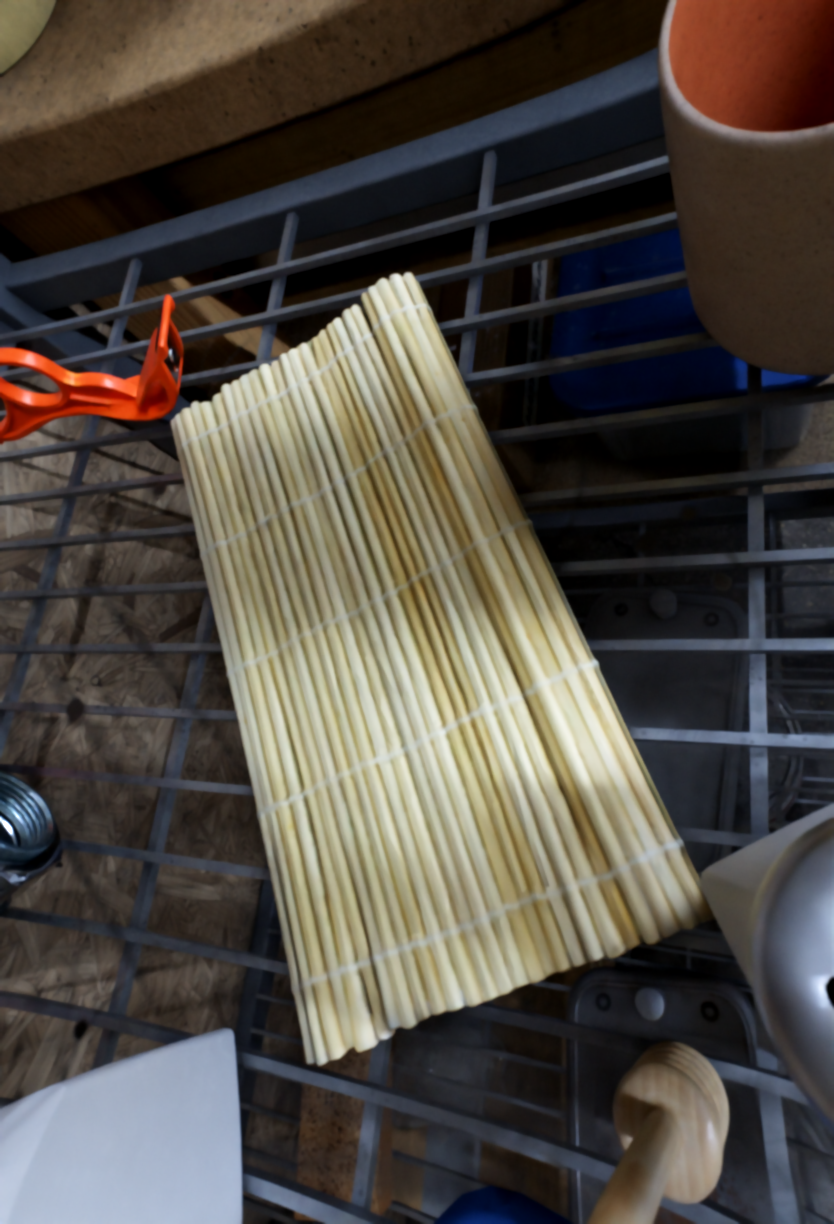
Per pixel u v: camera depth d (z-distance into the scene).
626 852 0.178
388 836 0.207
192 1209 0.189
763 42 0.196
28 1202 0.160
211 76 0.323
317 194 0.332
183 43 0.331
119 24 0.354
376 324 0.272
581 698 0.197
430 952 0.191
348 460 0.263
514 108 0.296
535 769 0.197
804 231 0.158
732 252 0.174
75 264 0.397
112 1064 0.182
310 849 0.217
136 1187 0.178
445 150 0.306
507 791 0.198
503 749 0.202
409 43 0.299
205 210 0.364
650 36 0.358
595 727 0.193
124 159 0.368
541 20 0.356
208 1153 0.196
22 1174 0.160
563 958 0.178
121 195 0.431
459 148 0.303
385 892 0.202
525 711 0.203
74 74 0.360
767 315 0.186
